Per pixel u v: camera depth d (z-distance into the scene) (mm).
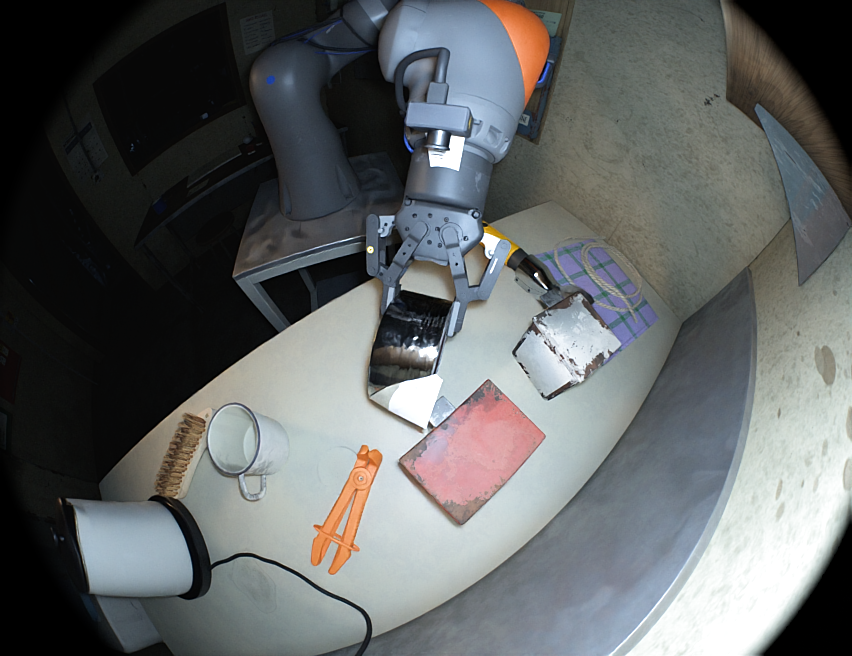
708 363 218
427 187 185
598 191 489
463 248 223
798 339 70
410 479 286
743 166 153
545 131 493
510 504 274
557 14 204
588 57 259
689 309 423
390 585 220
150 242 1078
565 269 449
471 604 181
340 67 327
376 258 237
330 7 489
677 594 54
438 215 215
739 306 204
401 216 219
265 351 350
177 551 146
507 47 111
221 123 917
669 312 430
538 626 104
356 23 205
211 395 310
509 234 488
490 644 107
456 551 246
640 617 55
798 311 77
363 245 559
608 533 158
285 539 233
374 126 1079
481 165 180
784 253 120
